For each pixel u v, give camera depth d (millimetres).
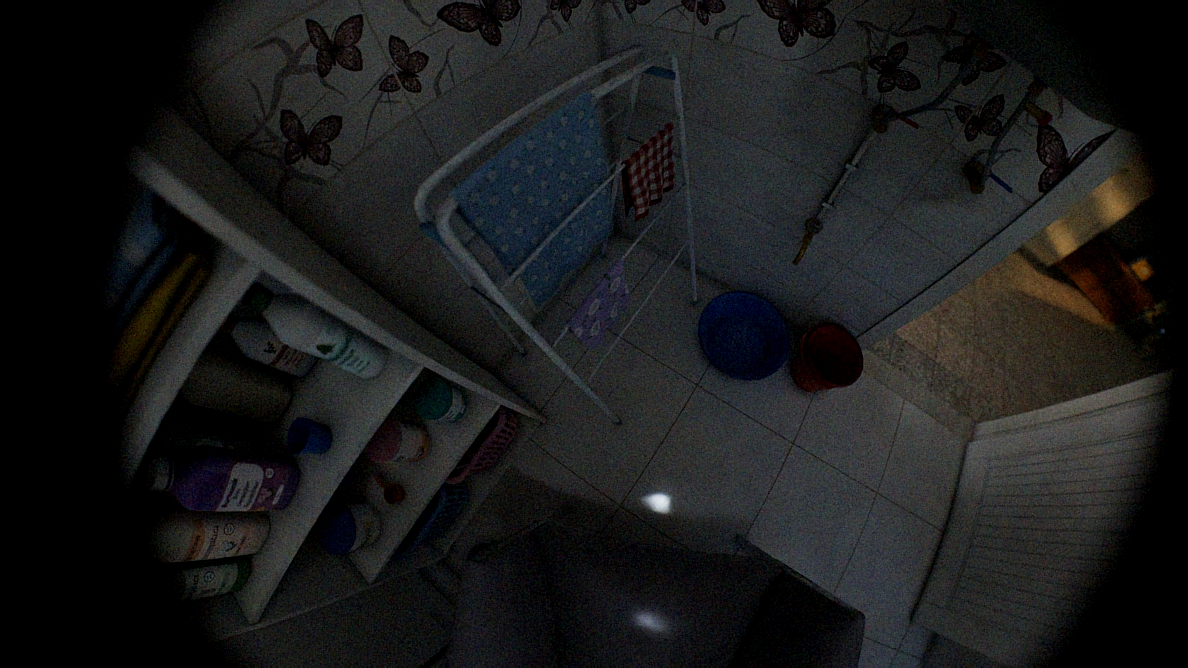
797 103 628
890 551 924
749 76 640
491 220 407
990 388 1195
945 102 414
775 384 1242
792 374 1238
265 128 265
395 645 488
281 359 371
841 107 570
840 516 1005
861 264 875
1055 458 608
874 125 499
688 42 643
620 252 1517
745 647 486
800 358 1149
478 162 681
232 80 191
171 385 129
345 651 376
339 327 348
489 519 1012
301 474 355
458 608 354
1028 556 522
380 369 433
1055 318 1389
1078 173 292
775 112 680
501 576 419
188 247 145
